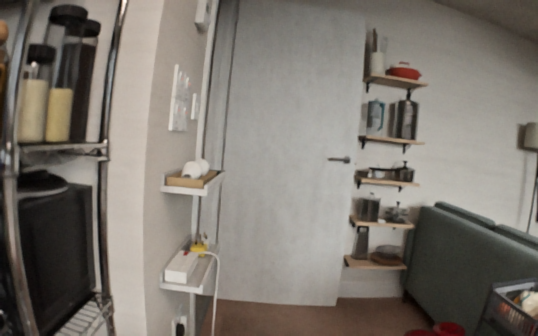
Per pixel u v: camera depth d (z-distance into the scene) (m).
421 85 2.108
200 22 0.988
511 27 2.179
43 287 0.463
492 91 2.319
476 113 2.334
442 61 2.293
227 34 2.106
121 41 0.642
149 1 0.679
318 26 2.078
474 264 1.434
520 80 2.313
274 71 2.102
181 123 0.974
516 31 2.215
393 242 2.413
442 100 2.321
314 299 2.248
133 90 0.698
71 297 0.571
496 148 2.364
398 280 2.444
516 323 0.725
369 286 2.427
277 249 2.209
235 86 2.106
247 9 2.059
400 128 2.153
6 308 0.370
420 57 2.288
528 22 1.955
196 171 0.908
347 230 2.397
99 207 0.660
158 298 0.868
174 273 0.883
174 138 0.946
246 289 2.232
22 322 0.352
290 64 2.099
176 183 0.854
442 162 2.365
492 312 0.872
